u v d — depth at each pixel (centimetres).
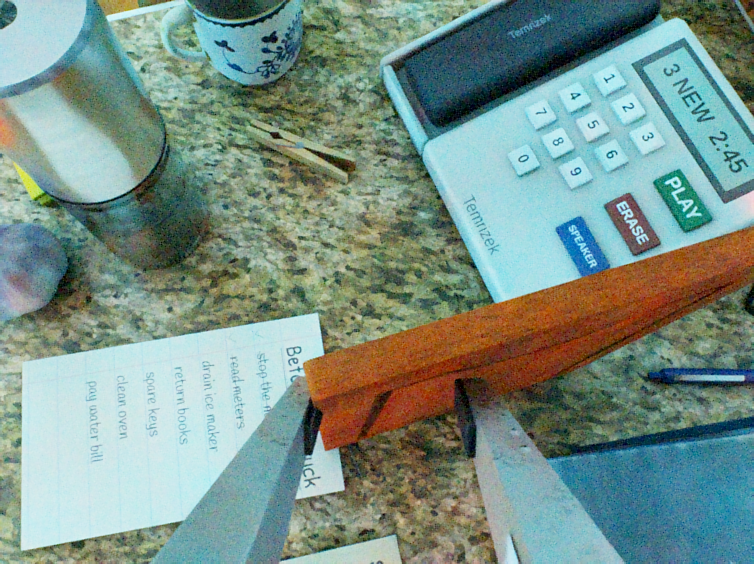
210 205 39.1
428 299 37.3
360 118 41.3
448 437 34.6
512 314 15.5
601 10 36.8
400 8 44.4
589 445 31.7
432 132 39.6
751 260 16.4
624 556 23.5
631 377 35.9
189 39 43.2
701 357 36.3
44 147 24.0
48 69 20.9
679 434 22.8
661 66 36.1
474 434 14.6
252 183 39.6
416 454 34.3
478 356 16.2
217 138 40.7
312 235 38.5
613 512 23.5
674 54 36.1
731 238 16.6
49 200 38.6
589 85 36.8
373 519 33.2
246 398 34.6
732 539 16.1
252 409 34.4
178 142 40.5
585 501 26.2
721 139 34.4
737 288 20.9
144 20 43.7
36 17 21.6
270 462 12.1
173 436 33.8
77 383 34.7
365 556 32.2
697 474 17.0
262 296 37.2
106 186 27.7
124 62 24.9
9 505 33.1
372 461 34.2
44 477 33.1
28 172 26.6
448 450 34.4
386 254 38.2
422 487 33.7
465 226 36.7
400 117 40.8
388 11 44.3
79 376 34.8
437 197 39.5
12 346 36.0
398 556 32.2
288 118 41.3
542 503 10.5
